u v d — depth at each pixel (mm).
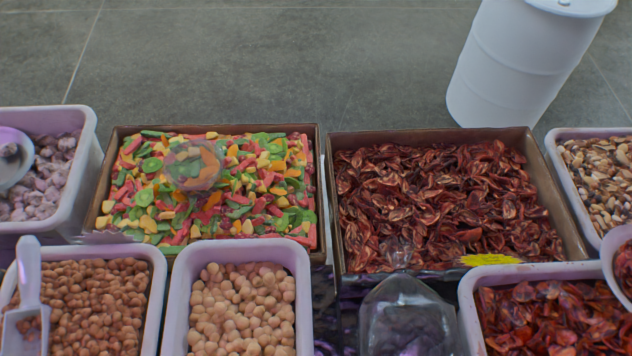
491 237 771
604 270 529
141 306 565
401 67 2318
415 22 2562
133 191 754
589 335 508
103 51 2279
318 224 825
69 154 810
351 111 2110
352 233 759
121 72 2191
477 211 760
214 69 2236
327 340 634
